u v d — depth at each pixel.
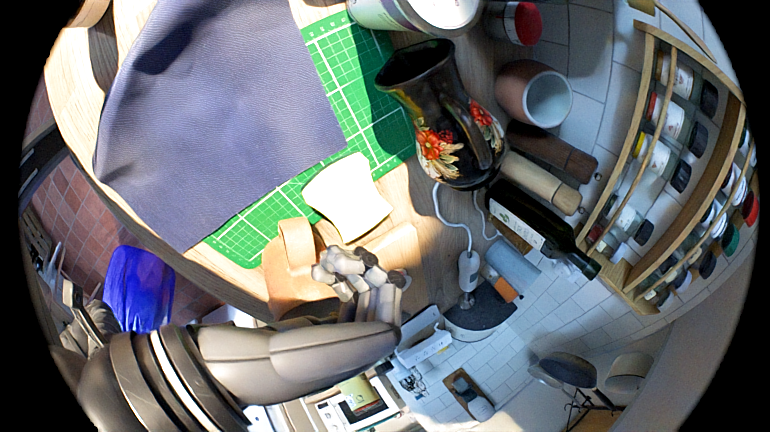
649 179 0.190
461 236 0.475
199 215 0.168
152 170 0.122
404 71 0.188
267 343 0.067
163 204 0.141
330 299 0.194
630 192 0.194
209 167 0.156
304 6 0.126
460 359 0.938
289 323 0.122
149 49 0.064
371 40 0.169
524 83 0.229
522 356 0.846
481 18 0.202
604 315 0.365
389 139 0.242
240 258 0.222
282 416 0.722
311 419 0.819
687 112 0.082
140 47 0.056
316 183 0.205
